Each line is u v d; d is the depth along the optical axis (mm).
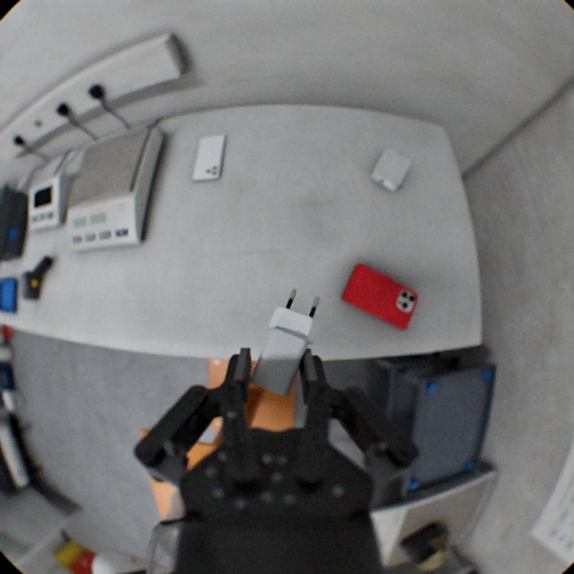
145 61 347
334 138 556
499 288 793
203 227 525
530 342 591
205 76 500
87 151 463
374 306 489
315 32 371
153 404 1277
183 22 294
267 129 557
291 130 557
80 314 499
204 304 507
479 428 664
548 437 384
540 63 203
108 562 116
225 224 526
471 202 943
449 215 537
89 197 446
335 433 1275
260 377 154
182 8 251
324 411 109
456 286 517
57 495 1036
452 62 371
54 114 373
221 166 543
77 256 516
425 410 677
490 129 588
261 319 505
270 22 338
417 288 515
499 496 485
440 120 634
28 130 362
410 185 544
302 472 75
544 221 513
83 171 455
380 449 90
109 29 228
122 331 497
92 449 1206
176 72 415
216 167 532
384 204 536
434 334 504
